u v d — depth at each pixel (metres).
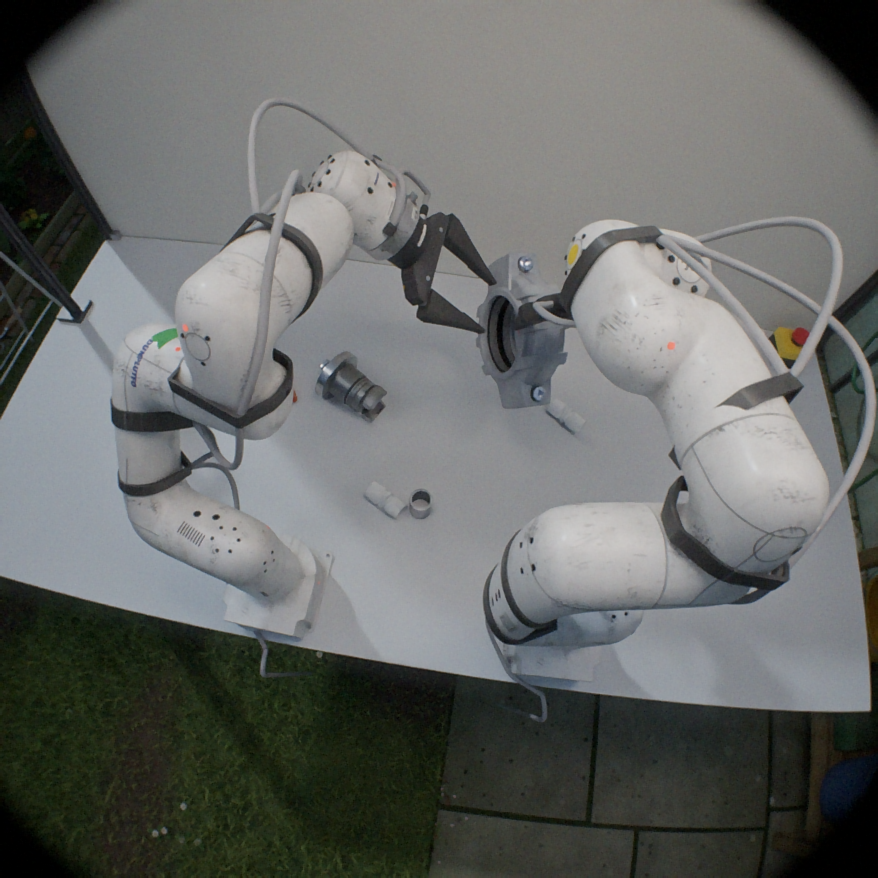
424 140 0.786
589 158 0.767
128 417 0.444
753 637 0.755
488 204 0.883
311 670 1.446
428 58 0.662
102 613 1.479
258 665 1.444
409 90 0.711
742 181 0.743
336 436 0.879
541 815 1.300
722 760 1.367
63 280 2.059
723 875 1.217
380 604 0.759
